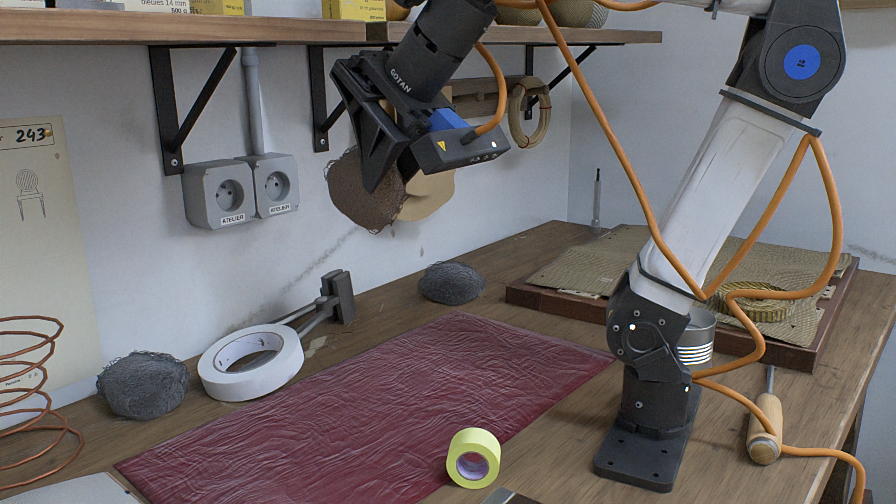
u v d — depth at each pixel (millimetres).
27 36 464
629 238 1244
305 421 698
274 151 930
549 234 1404
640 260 633
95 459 642
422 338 898
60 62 702
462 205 1288
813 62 520
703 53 1344
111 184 764
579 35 1051
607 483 598
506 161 1380
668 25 1374
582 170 1569
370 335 915
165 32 539
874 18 1157
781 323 855
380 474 609
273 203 884
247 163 843
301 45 936
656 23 1388
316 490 588
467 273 1023
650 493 584
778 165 1305
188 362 841
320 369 819
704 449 647
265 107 907
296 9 919
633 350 619
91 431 690
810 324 849
